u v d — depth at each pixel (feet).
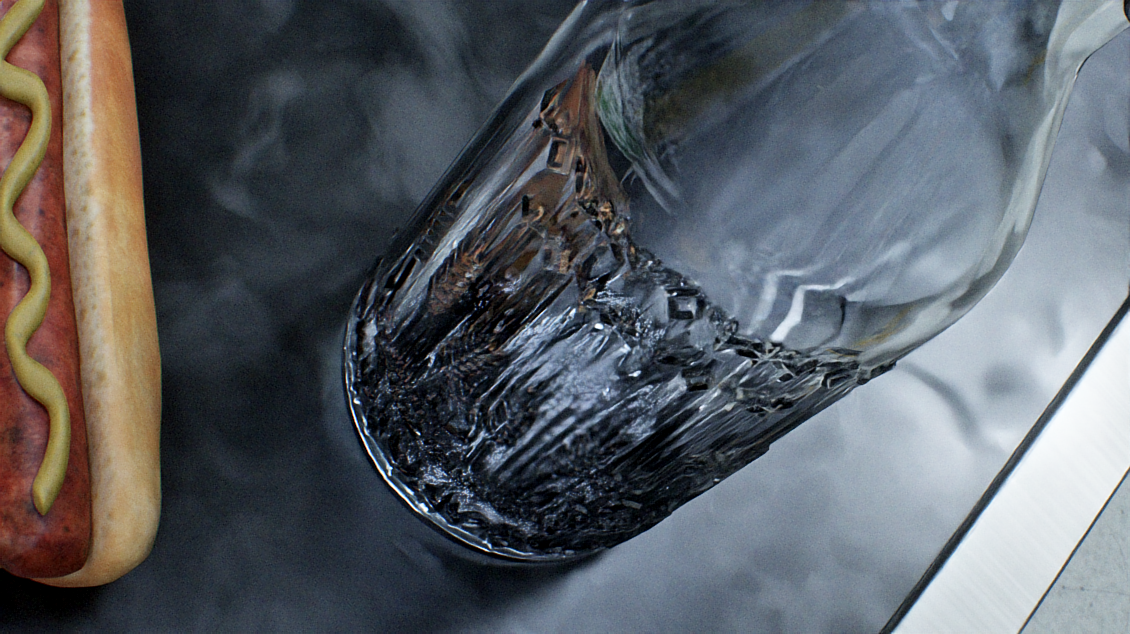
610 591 1.394
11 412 1.074
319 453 1.319
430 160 1.456
